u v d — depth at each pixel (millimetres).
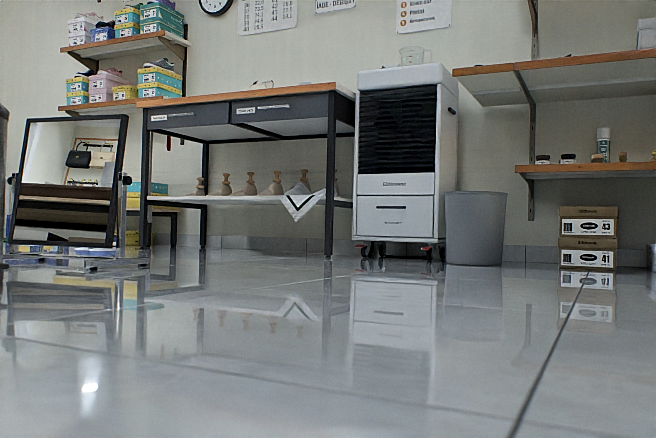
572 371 526
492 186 2835
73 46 3802
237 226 3506
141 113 3878
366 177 2694
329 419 374
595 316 905
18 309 814
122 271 1536
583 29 2670
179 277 1400
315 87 2612
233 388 441
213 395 421
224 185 3252
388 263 2294
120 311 820
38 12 4372
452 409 404
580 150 2662
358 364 532
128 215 3819
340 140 3211
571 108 2684
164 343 604
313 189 3279
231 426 356
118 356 538
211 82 3623
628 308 1018
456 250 2324
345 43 3213
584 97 2607
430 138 2578
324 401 413
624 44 2593
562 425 374
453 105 2750
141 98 3521
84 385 438
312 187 3282
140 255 2394
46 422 354
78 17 3818
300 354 568
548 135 2726
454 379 486
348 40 3206
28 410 376
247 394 426
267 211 3413
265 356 555
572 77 2287
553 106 2719
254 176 3460
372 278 1528
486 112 2858
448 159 2681
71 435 334
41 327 677
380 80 2675
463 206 2296
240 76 3525
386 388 452
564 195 2688
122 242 1651
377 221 2663
